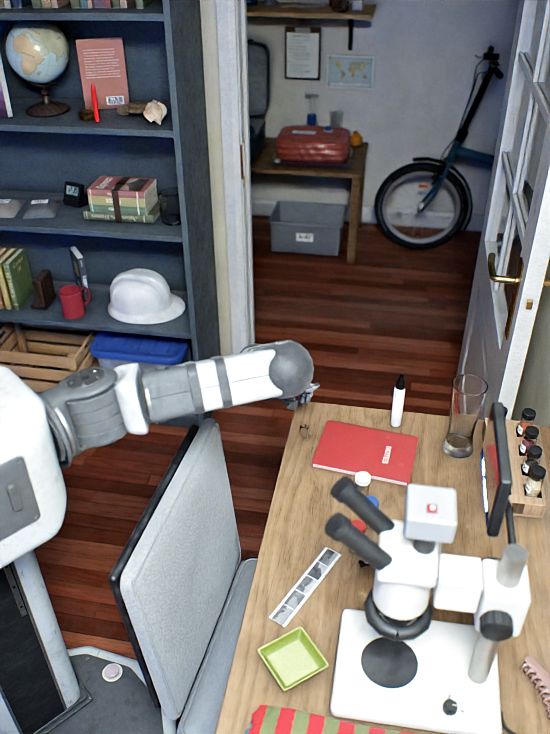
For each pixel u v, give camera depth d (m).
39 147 2.490
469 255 3.920
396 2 3.545
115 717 1.594
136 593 1.136
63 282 2.794
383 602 0.999
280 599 1.273
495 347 1.862
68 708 1.591
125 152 2.446
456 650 1.152
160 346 2.669
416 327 3.339
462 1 3.488
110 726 1.577
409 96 3.804
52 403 1.009
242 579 1.649
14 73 2.347
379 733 1.058
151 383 1.048
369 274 3.751
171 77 1.976
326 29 3.679
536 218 1.474
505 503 0.994
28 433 0.962
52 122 2.156
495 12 3.490
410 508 0.905
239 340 2.818
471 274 3.747
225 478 1.494
